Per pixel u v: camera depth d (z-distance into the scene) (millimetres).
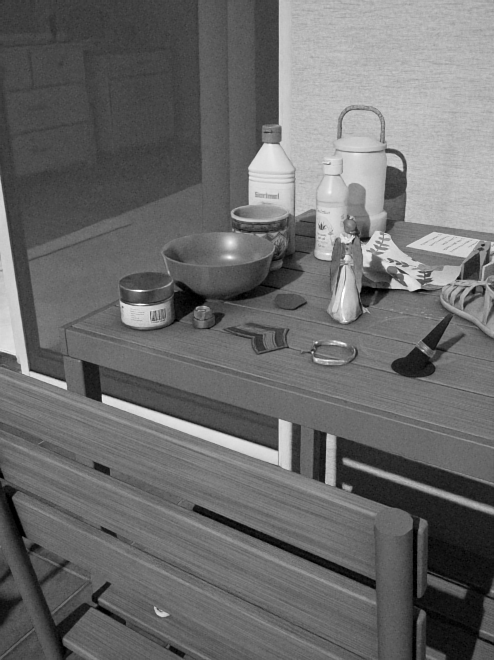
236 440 1993
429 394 784
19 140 2054
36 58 1917
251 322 965
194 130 1731
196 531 568
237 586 574
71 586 1565
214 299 1035
